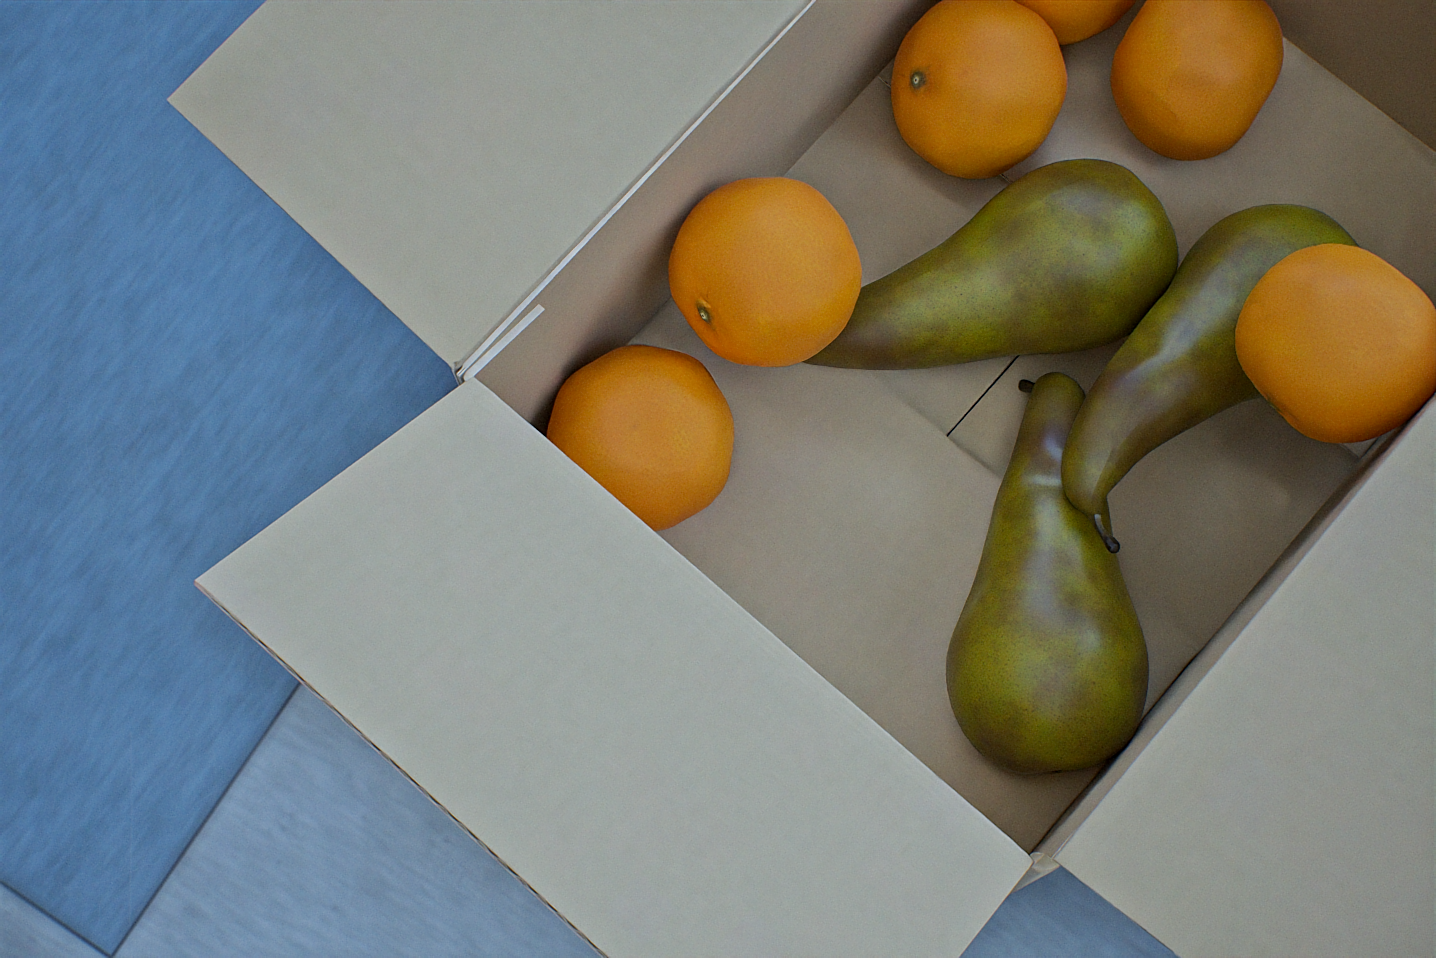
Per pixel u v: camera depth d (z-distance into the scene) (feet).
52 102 2.518
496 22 2.041
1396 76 2.401
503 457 1.977
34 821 2.312
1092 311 2.264
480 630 1.858
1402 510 1.953
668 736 1.857
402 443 1.949
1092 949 2.265
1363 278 2.035
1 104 2.518
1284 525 2.365
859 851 1.851
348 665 1.796
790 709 1.915
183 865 2.299
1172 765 1.903
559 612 1.896
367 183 2.009
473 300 2.023
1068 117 2.474
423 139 2.022
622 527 1.974
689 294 2.207
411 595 1.856
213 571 1.808
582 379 2.247
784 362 2.219
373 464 1.925
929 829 1.888
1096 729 2.125
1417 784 1.838
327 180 2.002
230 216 2.480
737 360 2.234
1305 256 2.075
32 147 2.504
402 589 1.857
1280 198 2.447
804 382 2.397
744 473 2.374
